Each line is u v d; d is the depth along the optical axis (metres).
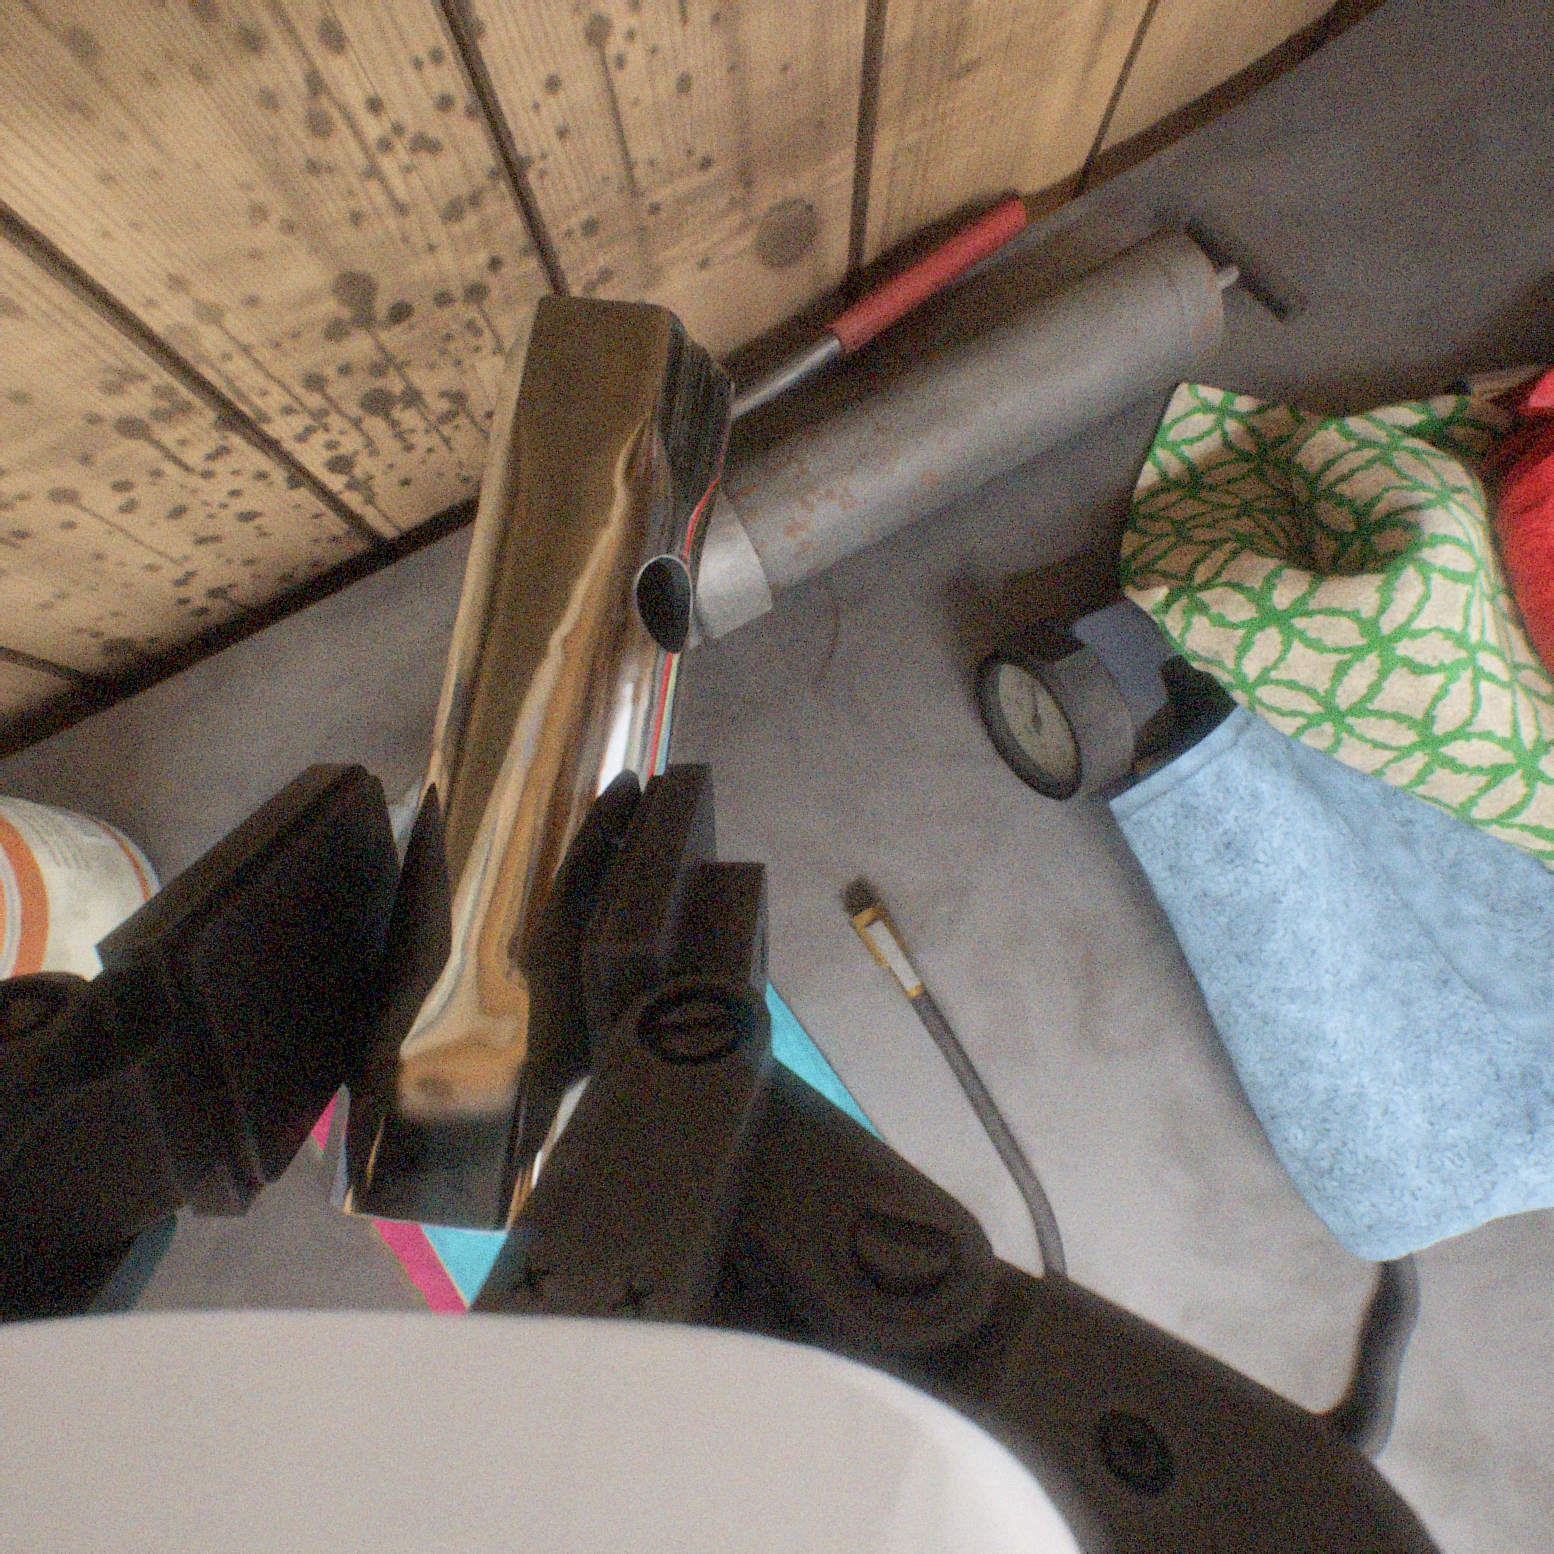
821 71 0.377
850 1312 0.059
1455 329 0.467
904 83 0.403
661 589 0.141
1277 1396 0.057
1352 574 0.353
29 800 0.465
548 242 0.385
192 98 0.279
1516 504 0.376
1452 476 0.386
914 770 0.447
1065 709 0.374
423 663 0.466
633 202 0.387
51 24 0.258
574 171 0.360
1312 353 0.469
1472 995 0.389
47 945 0.380
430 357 0.406
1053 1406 0.056
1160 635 0.413
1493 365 0.463
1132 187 0.486
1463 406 0.426
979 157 0.471
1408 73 0.486
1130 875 0.435
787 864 0.443
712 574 0.399
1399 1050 0.379
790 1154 0.070
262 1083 0.095
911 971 0.414
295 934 0.101
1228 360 0.470
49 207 0.289
